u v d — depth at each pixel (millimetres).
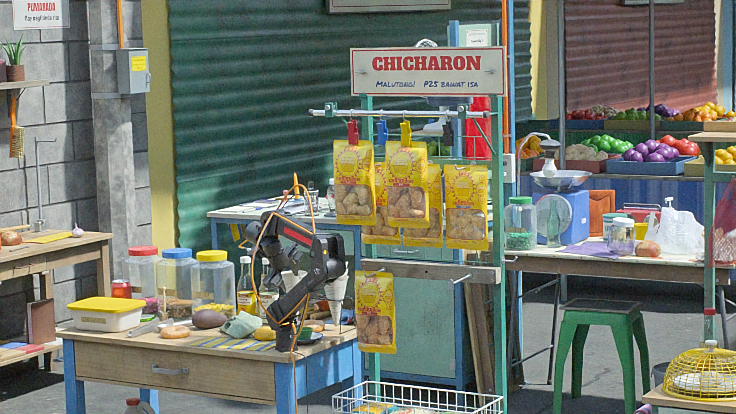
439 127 6448
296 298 4290
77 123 7634
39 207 7328
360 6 10056
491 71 4186
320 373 4479
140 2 8025
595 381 6906
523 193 8916
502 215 4258
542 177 6423
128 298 4897
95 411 6627
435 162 4332
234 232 7271
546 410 6434
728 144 11213
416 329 6564
